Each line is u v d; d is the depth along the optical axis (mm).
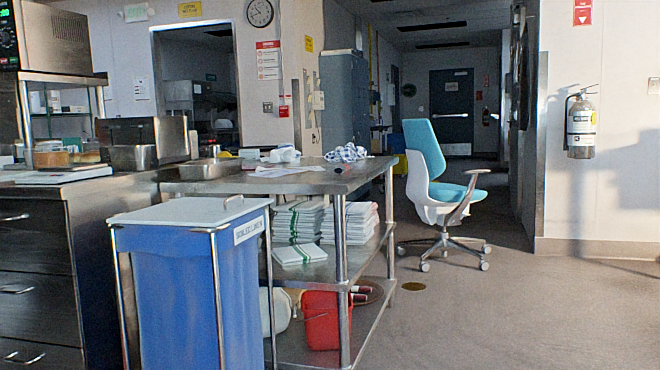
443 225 3334
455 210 3207
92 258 1504
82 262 1466
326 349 1852
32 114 5039
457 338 2271
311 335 1836
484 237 4072
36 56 2050
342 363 1718
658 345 2132
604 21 3184
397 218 4950
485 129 11123
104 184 1551
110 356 1580
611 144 3279
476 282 3006
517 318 2464
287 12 4720
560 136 3369
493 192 6306
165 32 7690
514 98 4970
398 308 2649
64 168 1542
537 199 3473
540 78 3350
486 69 10926
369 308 2249
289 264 1896
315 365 1750
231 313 1445
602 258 3384
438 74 11417
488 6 6701
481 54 10911
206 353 1400
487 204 5509
